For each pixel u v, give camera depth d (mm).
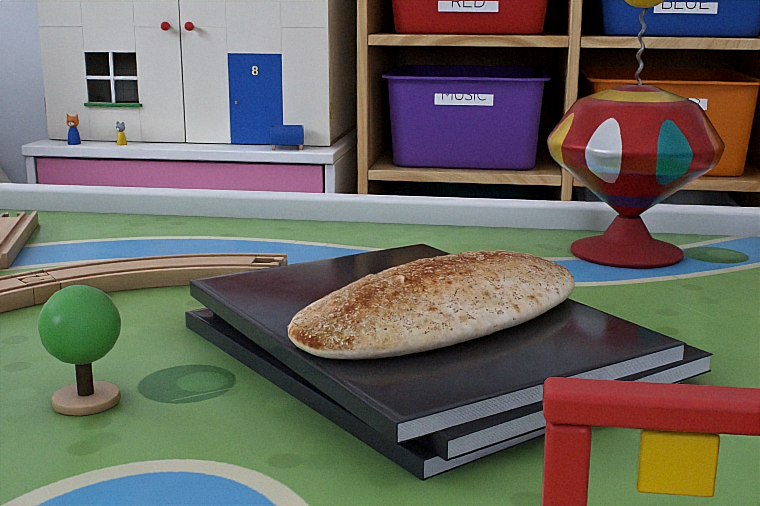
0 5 2027
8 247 681
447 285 456
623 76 1824
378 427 375
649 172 639
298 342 429
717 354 509
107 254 709
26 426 419
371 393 389
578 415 210
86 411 430
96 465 384
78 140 1673
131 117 1690
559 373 411
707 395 209
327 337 421
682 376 451
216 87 1653
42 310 425
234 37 1626
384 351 419
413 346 424
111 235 767
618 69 1823
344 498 359
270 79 1637
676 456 214
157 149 1629
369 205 814
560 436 213
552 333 461
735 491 365
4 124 2097
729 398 207
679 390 212
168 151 1626
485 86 1556
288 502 356
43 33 1673
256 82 1642
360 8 1527
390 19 1801
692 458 213
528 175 1560
